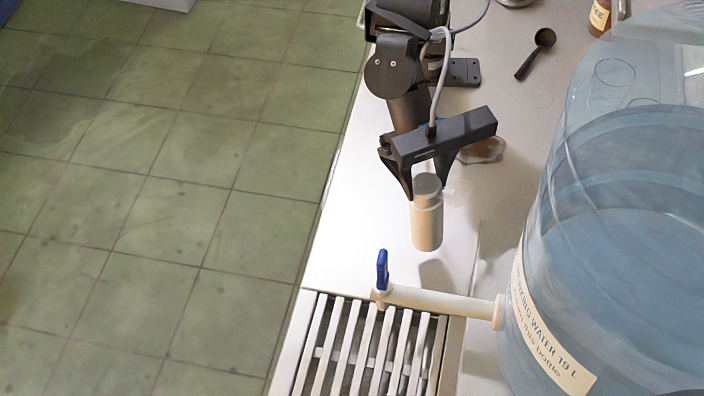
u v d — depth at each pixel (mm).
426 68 1281
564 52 1355
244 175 2291
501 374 729
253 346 1943
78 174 2321
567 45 1366
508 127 1250
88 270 2104
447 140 779
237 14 2759
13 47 2702
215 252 2125
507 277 795
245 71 2571
